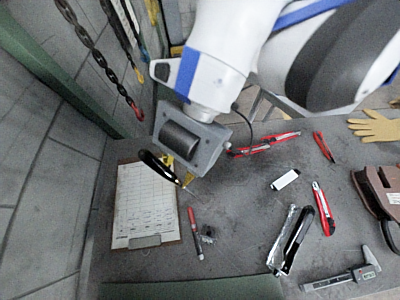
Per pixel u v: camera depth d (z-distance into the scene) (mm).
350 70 86
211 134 160
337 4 82
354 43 77
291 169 392
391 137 400
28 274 241
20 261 233
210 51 111
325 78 96
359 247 296
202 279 298
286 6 120
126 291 293
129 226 357
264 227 335
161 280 304
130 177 417
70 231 352
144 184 404
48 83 315
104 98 560
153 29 1434
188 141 165
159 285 295
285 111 665
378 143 403
